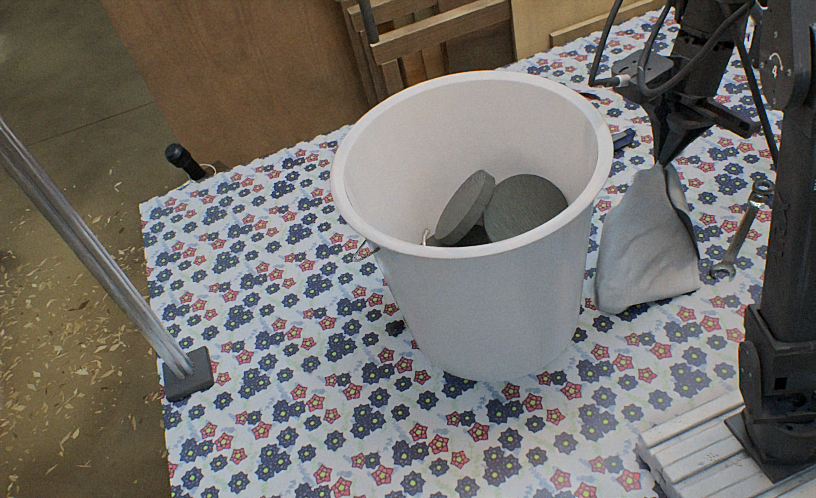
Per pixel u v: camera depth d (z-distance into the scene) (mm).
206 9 1704
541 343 741
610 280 803
